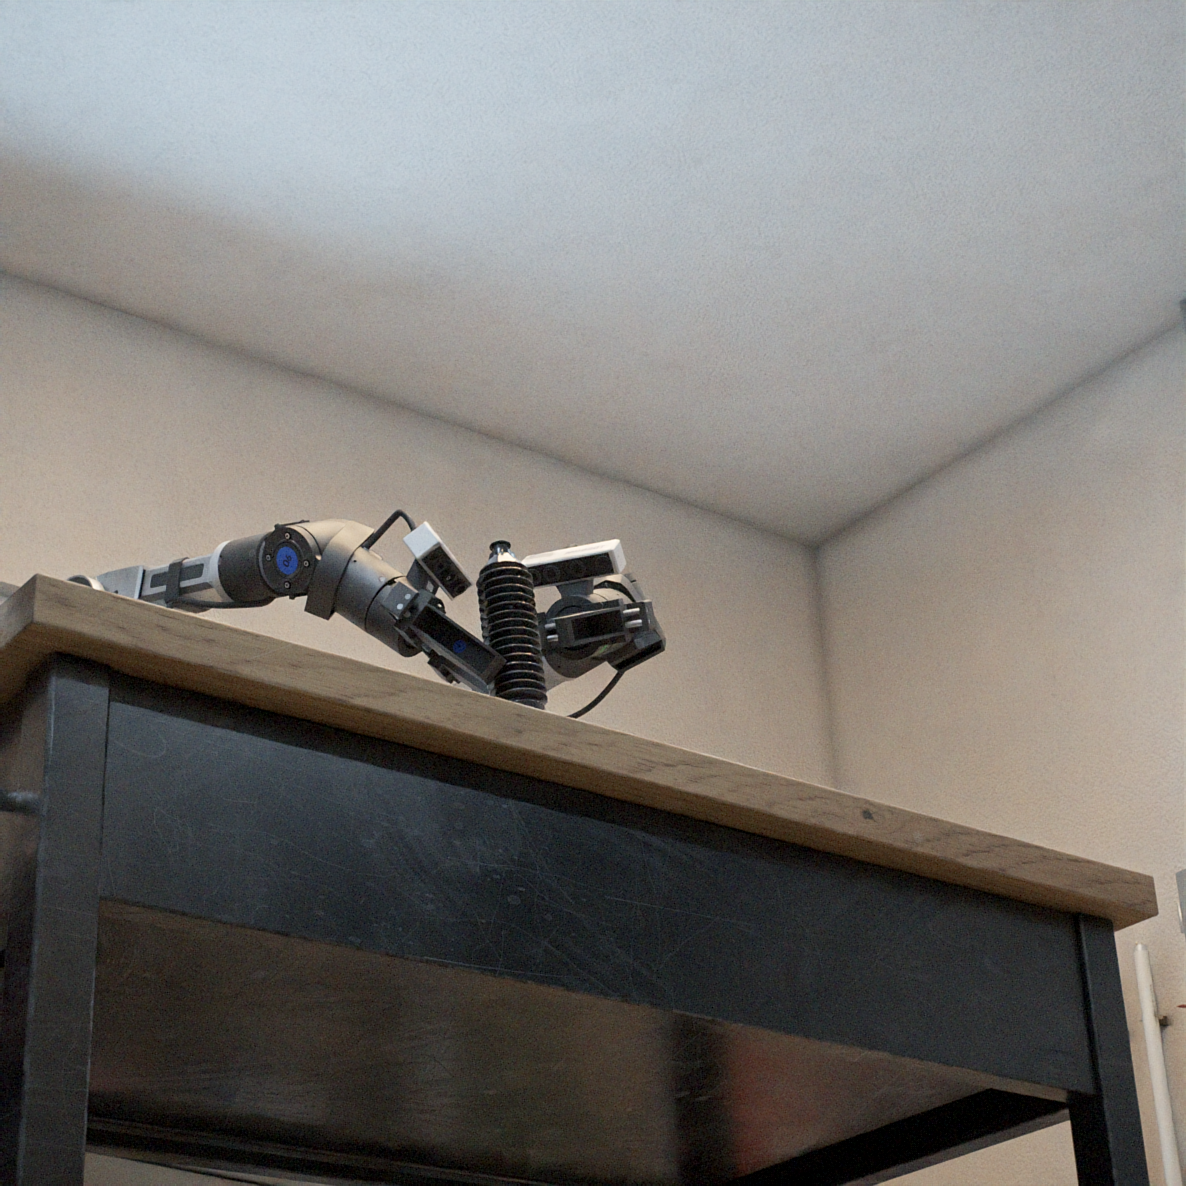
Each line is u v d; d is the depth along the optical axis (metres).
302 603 4.402
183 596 2.199
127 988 1.463
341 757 1.407
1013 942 1.689
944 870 1.655
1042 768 4.588
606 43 3.827
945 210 4.245
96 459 4.255
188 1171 2.345
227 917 1.320
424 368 4.618
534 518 4.830
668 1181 1.912
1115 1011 1.716
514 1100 1.701
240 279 4.342
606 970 1.463
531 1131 1.771
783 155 4.092
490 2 3.733
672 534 5.047
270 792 1.368
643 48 3.841
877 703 5.008
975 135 4.066
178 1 3.704
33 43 3.774
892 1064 1.595
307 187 4.117
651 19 3.782
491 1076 1.649
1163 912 4.269
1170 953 4.233
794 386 4.725
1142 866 4.333
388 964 1.387
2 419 4.171
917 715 4.902
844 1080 1.690
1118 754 4.444
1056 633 4.647
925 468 5.020
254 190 4.119
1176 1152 4.066
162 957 1.418
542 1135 1.782
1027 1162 4.377
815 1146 1.838
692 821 1.552
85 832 1.282
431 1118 1.732
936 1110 1.806
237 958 1.424
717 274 4.387
